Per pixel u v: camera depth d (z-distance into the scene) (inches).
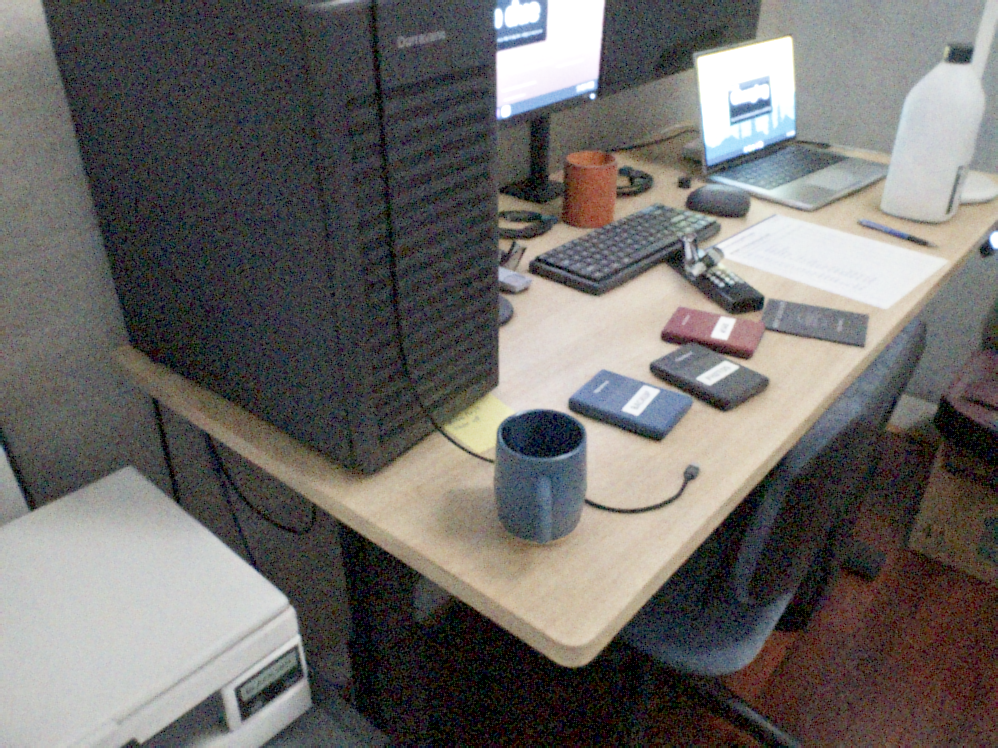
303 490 32.10
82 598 29.94
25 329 38.83
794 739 58.22
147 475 46.56
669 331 40.20
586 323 42.21
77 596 30.03
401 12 25.08
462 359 33.08
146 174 32.04
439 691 66.57
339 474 31.87
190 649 27.96
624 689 66.62
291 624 30.38
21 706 26.10
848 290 45.21
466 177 29.84
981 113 50.74
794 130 66.75
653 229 50.50
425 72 26.64
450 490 31.02
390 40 25.09
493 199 31.48
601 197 52.17
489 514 29.86
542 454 30.04
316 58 23.56
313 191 26.05
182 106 28.67
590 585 26.89
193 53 27.07
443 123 27.96
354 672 41.61
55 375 40.65
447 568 27.59
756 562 42.64
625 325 42.00
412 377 30.63
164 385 37.42
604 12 50.60
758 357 39.20
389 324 29.02
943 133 50.70
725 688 60.64
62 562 31.50
